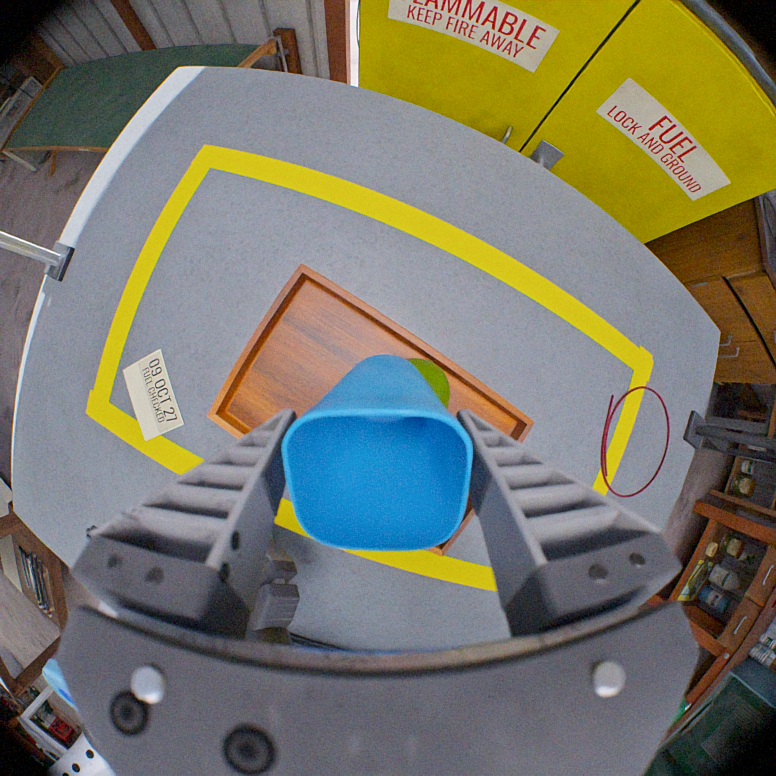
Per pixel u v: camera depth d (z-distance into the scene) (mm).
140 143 291
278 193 323
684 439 399
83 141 583
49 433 305
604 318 371
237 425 290
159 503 66
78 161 926
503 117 465
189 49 596
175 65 607
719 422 962
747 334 584
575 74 284
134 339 316
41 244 944
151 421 323
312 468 122
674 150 300
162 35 572
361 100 322
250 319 331
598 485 385
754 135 143
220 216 318
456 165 340
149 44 594
